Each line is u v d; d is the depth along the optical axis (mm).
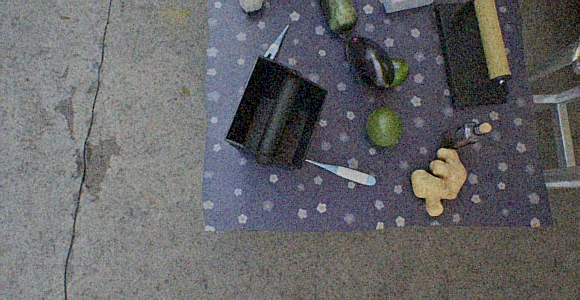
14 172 1286
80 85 1359
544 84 1495
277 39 618
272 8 637
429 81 633
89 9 1417
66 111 1337
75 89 1355
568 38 1542
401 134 566
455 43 640
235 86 606
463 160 610
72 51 1381
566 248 1374
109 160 1316
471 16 651
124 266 1254
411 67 635
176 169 1327
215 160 581
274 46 613
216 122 593
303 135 570
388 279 1308
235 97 603
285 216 573
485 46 581
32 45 1375
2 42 1369
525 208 603
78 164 1305
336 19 594
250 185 578
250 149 457
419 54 641
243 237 1300
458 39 641
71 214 1272
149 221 1287
